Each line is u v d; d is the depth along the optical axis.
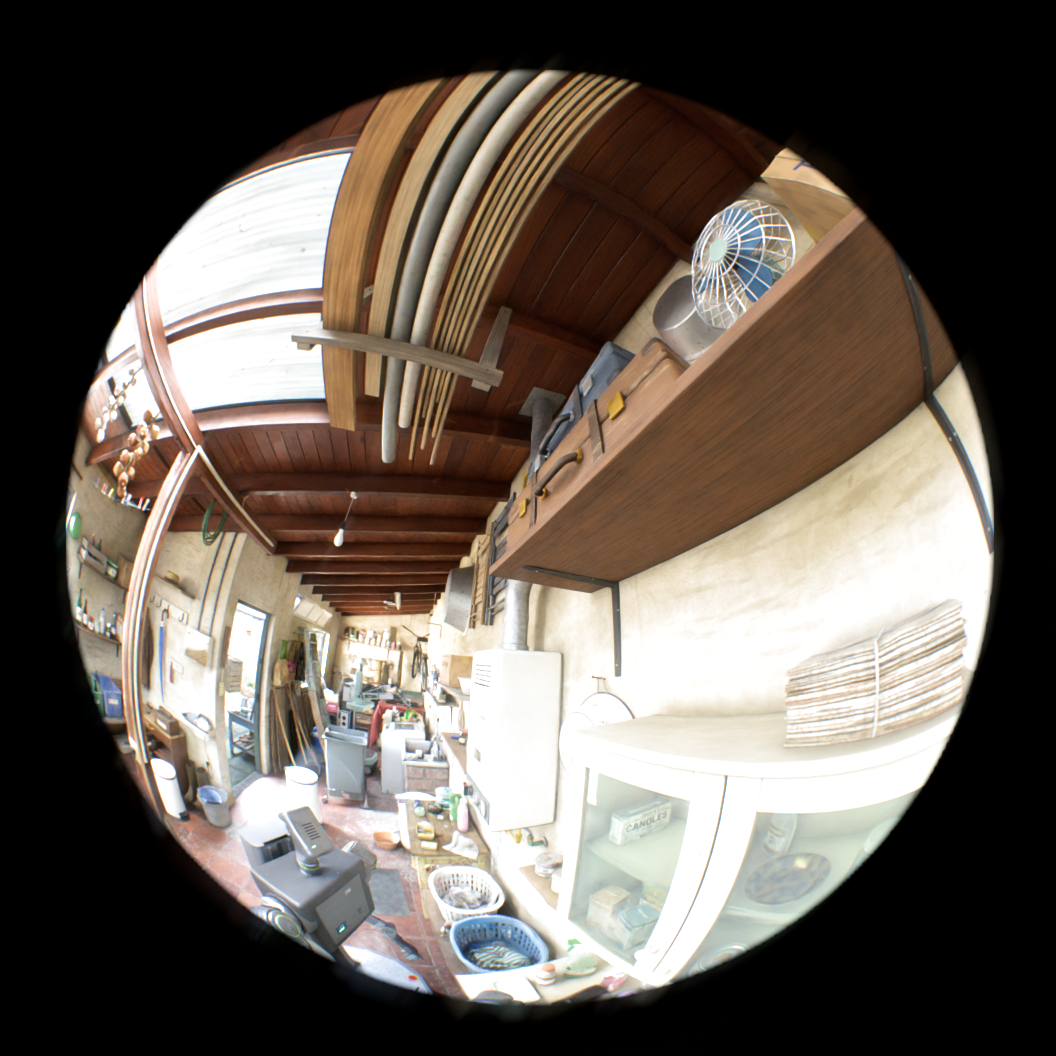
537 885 0.390
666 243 0.524
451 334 0.519
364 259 0.320
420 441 1.511
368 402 1.151
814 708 0.137
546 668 0.893
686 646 0.514
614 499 0.418
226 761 0.842
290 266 0.432
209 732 0.777
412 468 1.727
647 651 0.612
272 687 2.123
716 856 0.115
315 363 0.898
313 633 3.453
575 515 0.466
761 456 0.293
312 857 0.196
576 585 0.814
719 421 0.260
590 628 0.846
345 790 1.778
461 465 1.808
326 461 1.432
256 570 1.869
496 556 1.931
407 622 6.293
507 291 0.805
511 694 0.811
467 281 0.404
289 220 0.243
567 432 0.595
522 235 0.589
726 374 0.205
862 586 0.208
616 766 0.310
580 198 0.450
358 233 0.255
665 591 0.611
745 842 0.102
